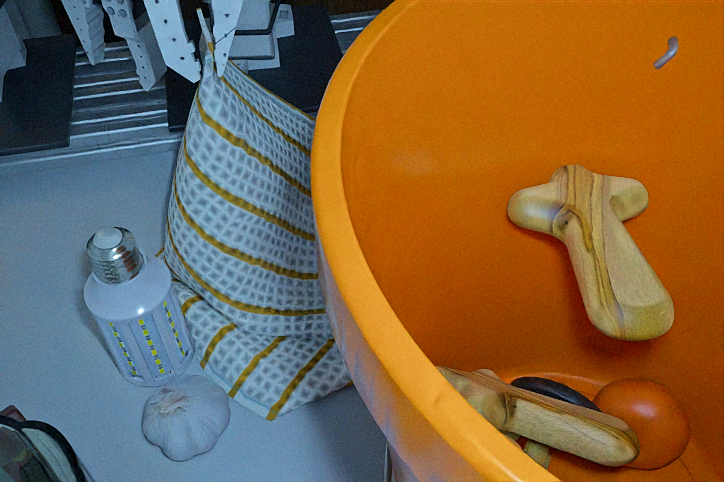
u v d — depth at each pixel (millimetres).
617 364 436
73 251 527
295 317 470
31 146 550
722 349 381
